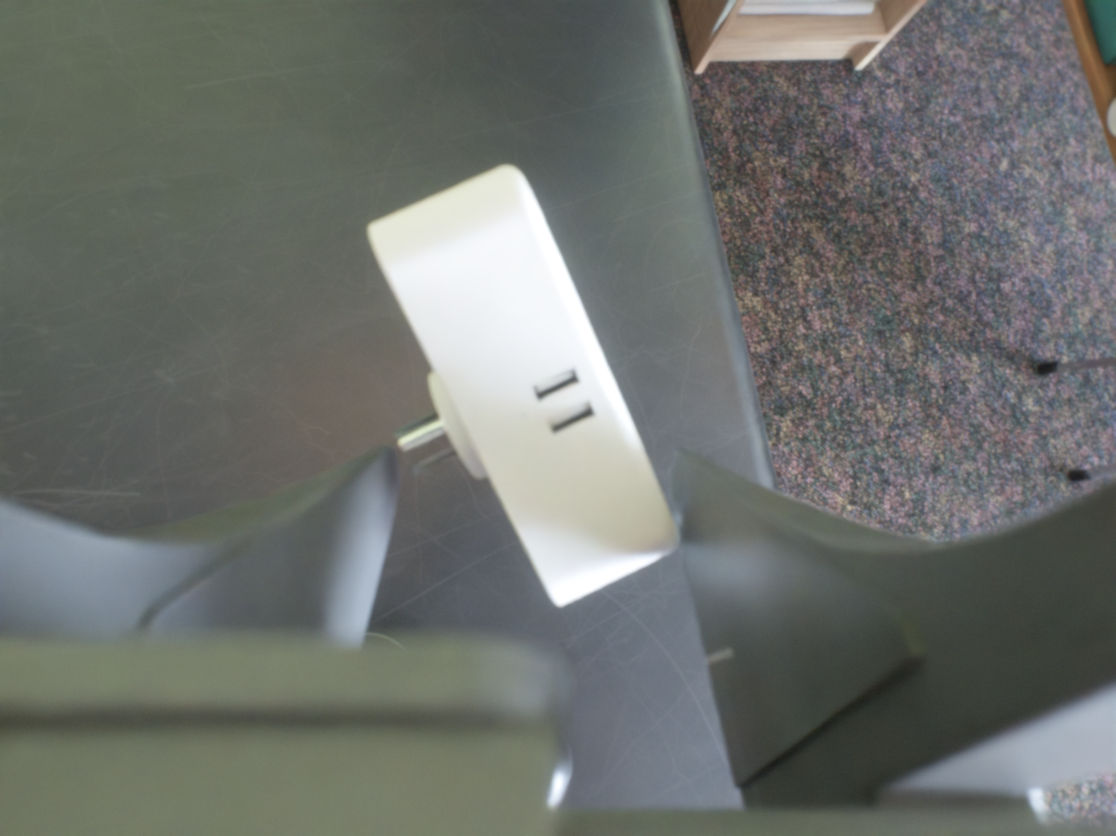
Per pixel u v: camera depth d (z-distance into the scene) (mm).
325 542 105
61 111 380
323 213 402
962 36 1583
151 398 363
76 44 389
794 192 1398
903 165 1474
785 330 1333
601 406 129
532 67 452
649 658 397
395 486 150
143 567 60
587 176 446
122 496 352
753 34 1311
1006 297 1470
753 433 443
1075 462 1430
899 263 1424
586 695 385
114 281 370
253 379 377
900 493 1323
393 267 119
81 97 384
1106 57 1185
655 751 388
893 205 1448
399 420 390
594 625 393
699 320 447
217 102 401
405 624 371
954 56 1565
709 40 1317
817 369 1333
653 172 459
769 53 1422
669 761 389
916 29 1555
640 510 136
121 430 357
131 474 355
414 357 399
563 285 124
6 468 343
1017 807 70
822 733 82
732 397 443
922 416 1367
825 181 1420
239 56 409
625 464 133
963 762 59
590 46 465
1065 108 1614
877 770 69
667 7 498
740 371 450
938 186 1485
